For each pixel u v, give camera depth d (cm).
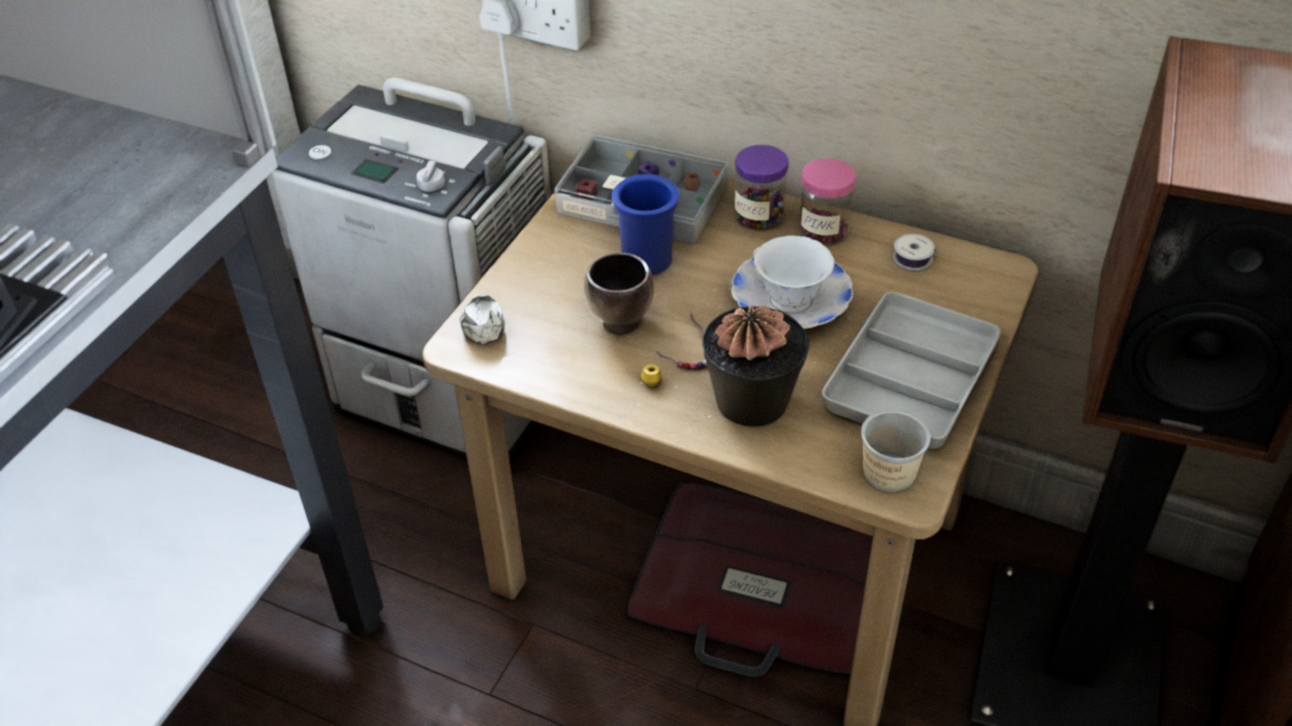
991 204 171.6
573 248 174.0
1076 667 177.9
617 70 184.0
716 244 174.0
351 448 216.8
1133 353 129.3
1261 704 145.6
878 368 156.2
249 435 219.4
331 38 204.4
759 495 154.2
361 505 208.1
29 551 173.2
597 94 188.4
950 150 168.9
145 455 184.9
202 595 167.5
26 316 112.4
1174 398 131.4
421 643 189.6
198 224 128.1
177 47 131.7
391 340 200.6
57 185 131.8
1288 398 127.3
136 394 226.8
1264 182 114.2
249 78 129.3
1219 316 122.8
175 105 137.8
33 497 179.8
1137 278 122.0
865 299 165.6
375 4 195.7
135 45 134.1
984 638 185.7
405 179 182.3
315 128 191.8
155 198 129.9
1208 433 133.4
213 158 134.6
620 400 153.9
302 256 196.5
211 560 171.5
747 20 169.4
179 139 137.1
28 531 175.6
